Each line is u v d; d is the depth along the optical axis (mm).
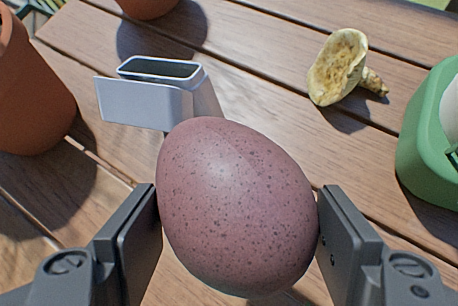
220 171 90
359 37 212
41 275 65
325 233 101
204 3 323
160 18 324
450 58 195
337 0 295
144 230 95
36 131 247
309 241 94
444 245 195
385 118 237
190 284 210
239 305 200
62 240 238
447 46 255
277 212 87
